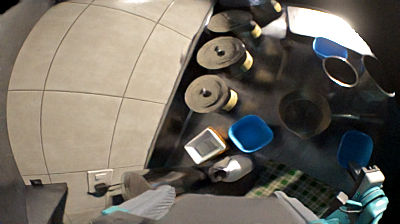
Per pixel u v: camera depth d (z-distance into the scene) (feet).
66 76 0.739
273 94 0.919
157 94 1.309
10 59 0.299
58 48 0.549
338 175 0.503
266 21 0.642
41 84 0.652
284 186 0.846
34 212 0.652
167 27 0.856
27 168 0.864
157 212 0.314
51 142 0.940
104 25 0.595
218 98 0.969
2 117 0.488
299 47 0.569
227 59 0.822
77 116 0.980
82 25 0.502
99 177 1.376
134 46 0.868
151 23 0.760
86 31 0.565
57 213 1.311
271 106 0.951
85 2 0.301
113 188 1.708
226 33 0.788
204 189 1.482
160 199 0.317
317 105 0.644
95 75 0.870
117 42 0.770
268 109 0.975
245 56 0.801
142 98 1.243
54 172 1.078
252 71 0.983
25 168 0.849
